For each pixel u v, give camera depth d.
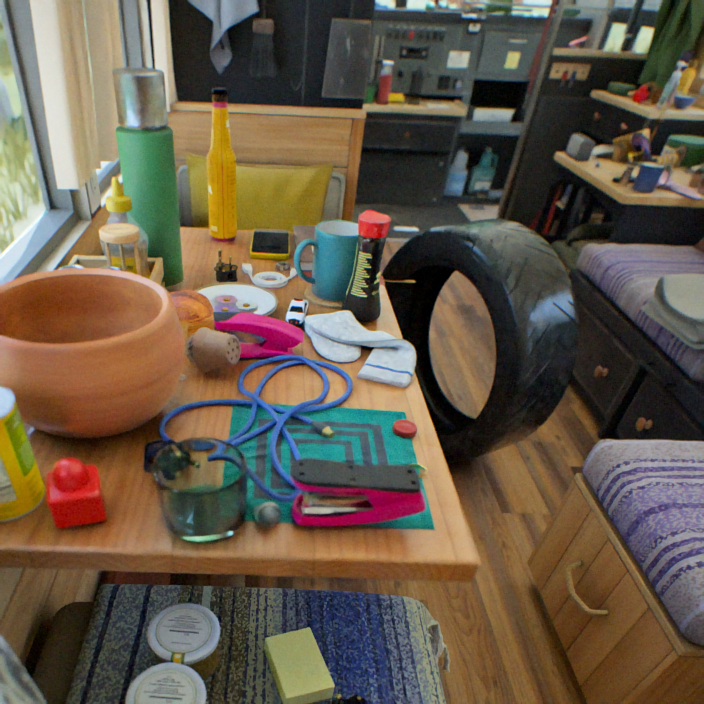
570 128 3.051
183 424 0.638
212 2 1.254
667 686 0.991
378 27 3.513
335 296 0.874
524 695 1.250
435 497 0.562
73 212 0.922
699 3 2.476
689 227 2.099
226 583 1.188
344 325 0.784
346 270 0.845
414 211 3.921
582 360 2.126
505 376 1.429
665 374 1.655
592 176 2.234
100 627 0.729
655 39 2.742
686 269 1.899
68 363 0.495
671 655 0.937
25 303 0.608
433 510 0.548
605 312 1.958
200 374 0.720
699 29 2.534
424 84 3.712
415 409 0.678
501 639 1.356
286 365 0.737
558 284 1.391
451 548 0.512
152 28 1.338
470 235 1.402
